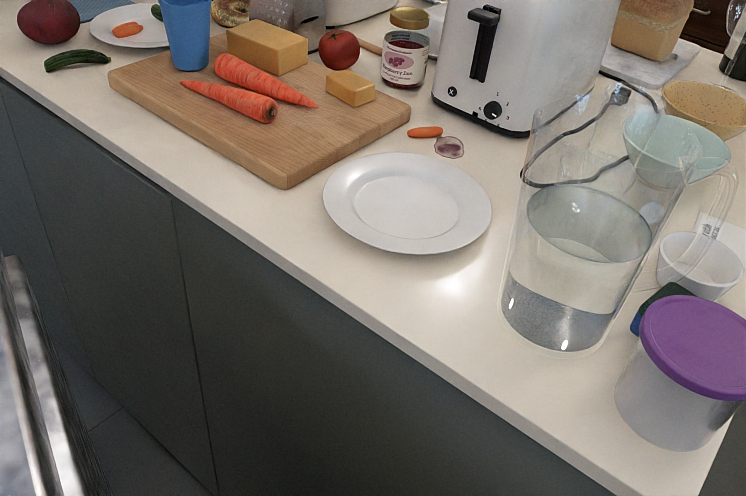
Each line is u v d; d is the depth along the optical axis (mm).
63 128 882
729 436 1621
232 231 681
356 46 944
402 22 874
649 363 570
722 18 2081
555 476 544
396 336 577
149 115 826
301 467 906
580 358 568
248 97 781
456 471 643
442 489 679
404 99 918
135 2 1121
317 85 881
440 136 846
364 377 672
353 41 939
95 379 1594
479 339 575
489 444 584
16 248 1378
